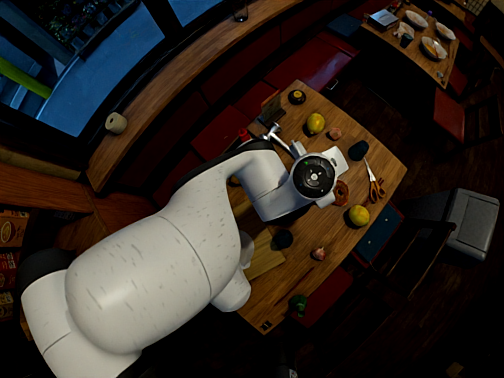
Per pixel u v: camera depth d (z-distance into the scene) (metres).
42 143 0.465
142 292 0.108
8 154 0.329
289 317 1.334
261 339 1.331
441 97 0.969
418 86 1.441
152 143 0.941
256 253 0.751
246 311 0.734
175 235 0.150
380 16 0.791
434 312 1.112
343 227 0.733
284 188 0.326
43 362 0.382
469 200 0.623
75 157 0.652
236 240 0.201
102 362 0.091
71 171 0.654
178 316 0.126
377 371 1.106
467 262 0.588
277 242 0.762
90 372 0.080
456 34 1.006
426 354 1.029
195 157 1.160
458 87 0.950
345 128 0.789
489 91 1.250
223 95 1.170
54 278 0.116
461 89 0.943
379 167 0.744
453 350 0.944
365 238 0.918
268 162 0.356
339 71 1.124
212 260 0.161
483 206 0.544
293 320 1.325
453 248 0.621
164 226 0.153
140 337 0.099
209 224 0.180
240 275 0.413
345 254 0.716
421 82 1.255
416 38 0.805
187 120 1.037
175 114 0.928
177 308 0.125
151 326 0.106
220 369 1.319
